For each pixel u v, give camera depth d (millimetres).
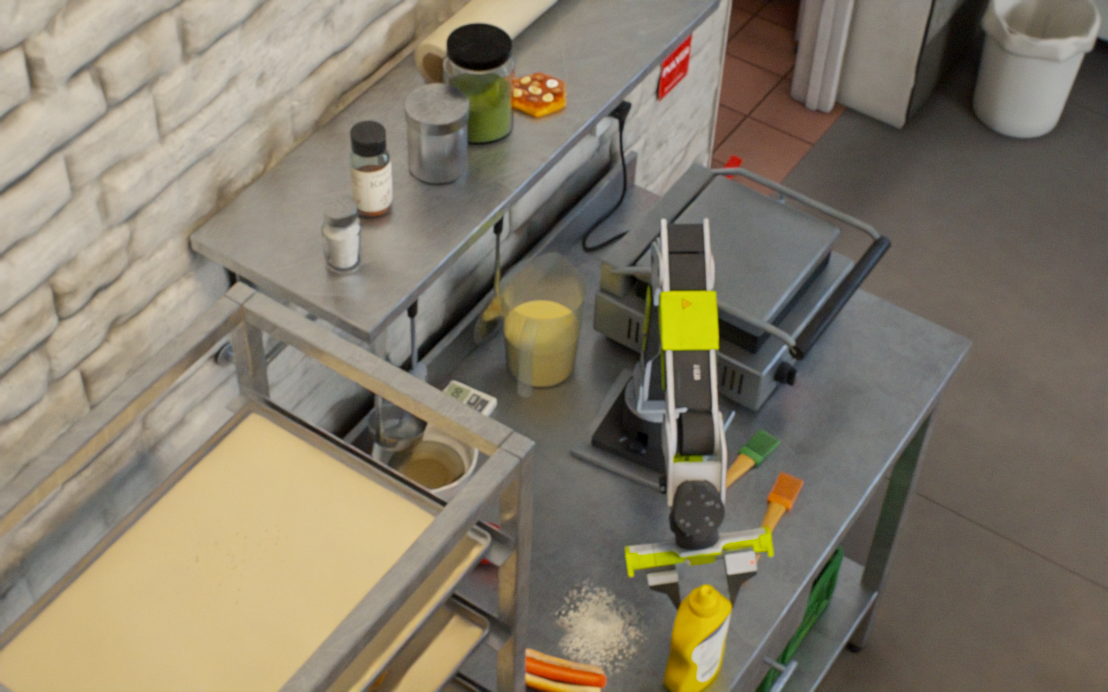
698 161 3315
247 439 1814
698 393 2148
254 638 1646
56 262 1766
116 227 1836
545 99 2103
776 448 2570
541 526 2458
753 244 2615
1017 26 4484
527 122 2093
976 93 4509
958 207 4284
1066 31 4401
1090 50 4746
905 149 4429
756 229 2638
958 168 4385
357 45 2081
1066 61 4287
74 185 1753
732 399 2606
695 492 2086
